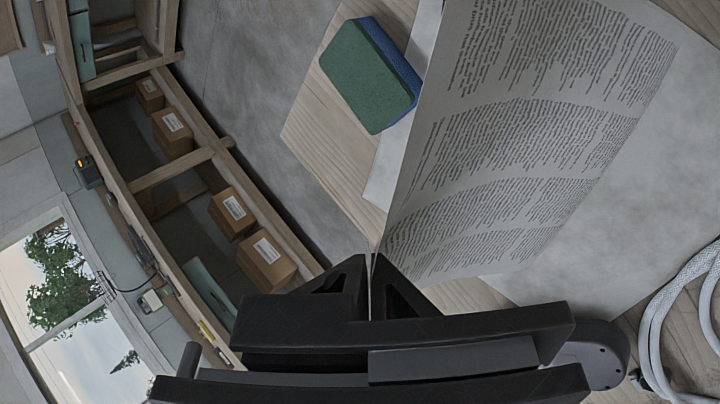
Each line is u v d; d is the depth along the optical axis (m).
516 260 0.251
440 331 0.077
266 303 0.089
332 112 0.393
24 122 2.158
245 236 2.642
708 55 0.146
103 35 2.165
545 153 0.165
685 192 0.190
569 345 0.260
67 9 1.342
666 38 0.127
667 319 0.233
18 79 1.853
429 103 0.088
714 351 0.206
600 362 0.244
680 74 0.164
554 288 0.304
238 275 2.525
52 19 1.490
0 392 1.340
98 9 2.013
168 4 1.883
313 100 0.404
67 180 2.218
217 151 2.316
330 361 0.084
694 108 0.166
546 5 0.101
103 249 2.141
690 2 0.141
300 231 2.387
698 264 0.189
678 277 0.203
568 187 0.193
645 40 0.127
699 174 0.179
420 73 0.297
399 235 0.143
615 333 0.243
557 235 0.280
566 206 0.210
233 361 1.862
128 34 2.418
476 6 0.077
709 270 0.194
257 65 1.848
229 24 1.843
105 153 1.870
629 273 0.245
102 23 2.136
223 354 1.971
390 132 0.351
